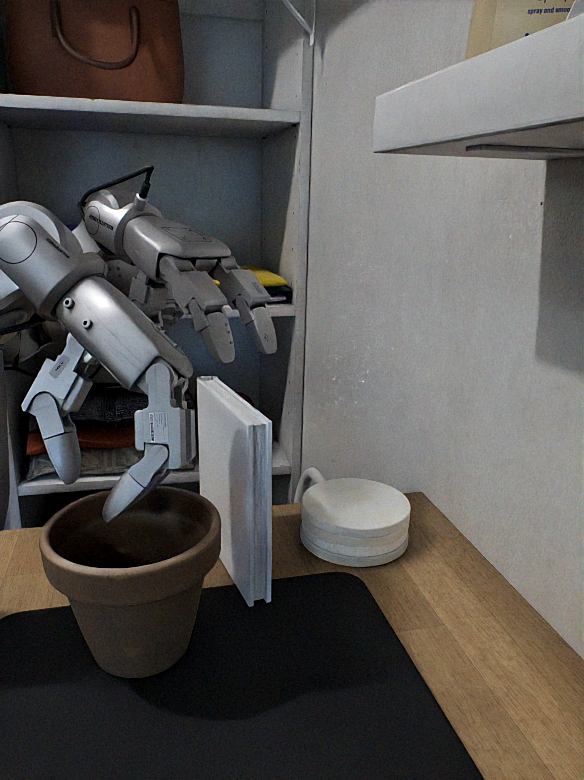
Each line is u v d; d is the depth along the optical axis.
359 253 0.855
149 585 0.359
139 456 1.198
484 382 0.557
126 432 1.174
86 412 1.131
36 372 1.386
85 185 1.315
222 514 0.523
